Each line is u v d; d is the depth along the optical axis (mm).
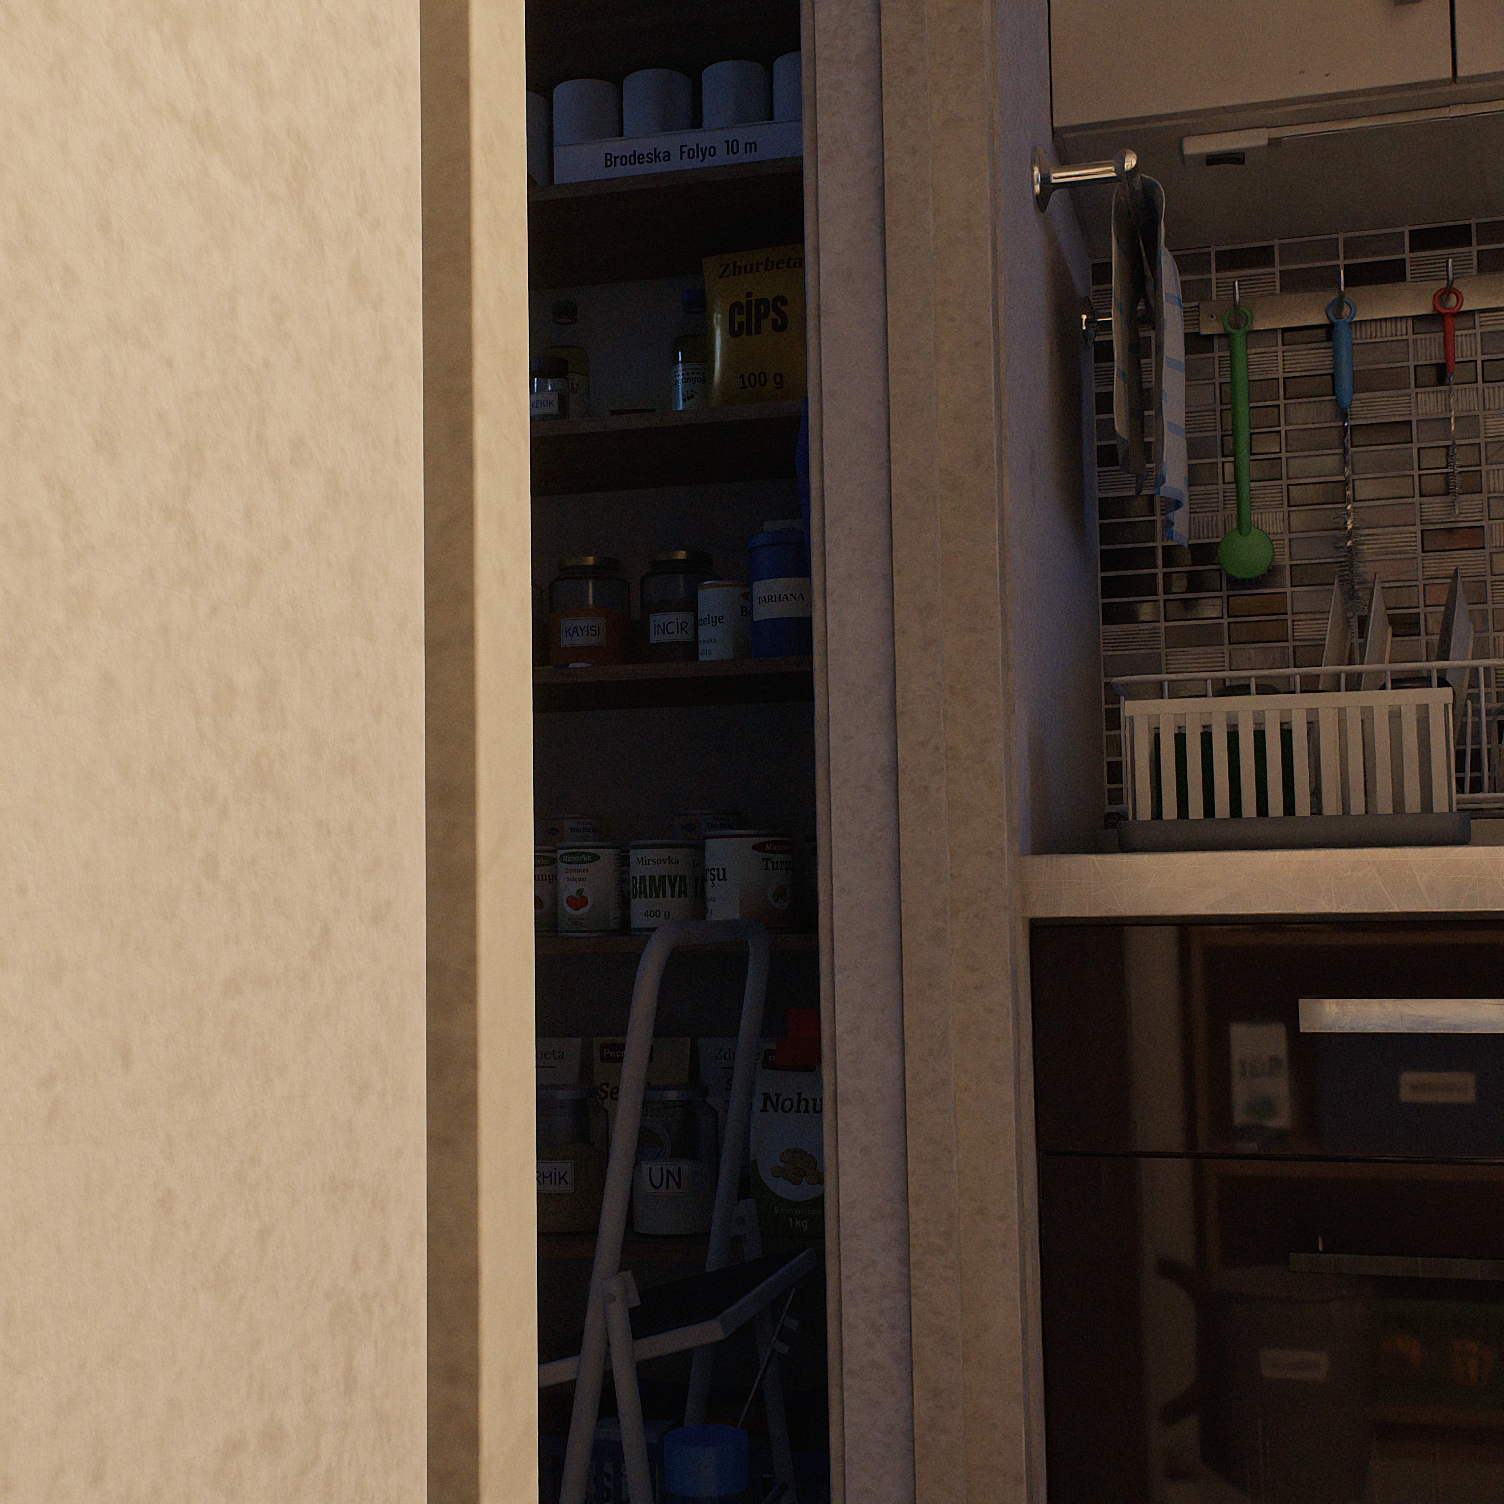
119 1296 268
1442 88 1517
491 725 402
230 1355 295
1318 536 1817
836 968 1184
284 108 326
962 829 1171
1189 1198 1211
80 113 270
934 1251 1145
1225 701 1254
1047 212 1527
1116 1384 1215
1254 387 1842
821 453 1216
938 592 1172
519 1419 403
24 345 255
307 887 323
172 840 284
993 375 1186
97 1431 262
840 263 1215
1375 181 1702
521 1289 406
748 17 2425
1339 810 1235
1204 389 1853
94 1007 264
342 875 335
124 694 274
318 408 333
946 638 1181
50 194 262
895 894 1178
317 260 335
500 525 411
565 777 2626
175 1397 280
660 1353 1687
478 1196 389
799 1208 2228
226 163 307
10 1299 245
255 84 317
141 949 276
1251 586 1829
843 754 1192
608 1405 2485
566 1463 1681
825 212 1220
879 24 1219
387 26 366
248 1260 301
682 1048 2485
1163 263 1530
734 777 2566
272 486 317
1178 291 1600
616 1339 1648
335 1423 326
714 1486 1414
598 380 2654
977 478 1183
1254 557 1777
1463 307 1790
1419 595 1791
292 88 329
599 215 2383
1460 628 1503
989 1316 1146
